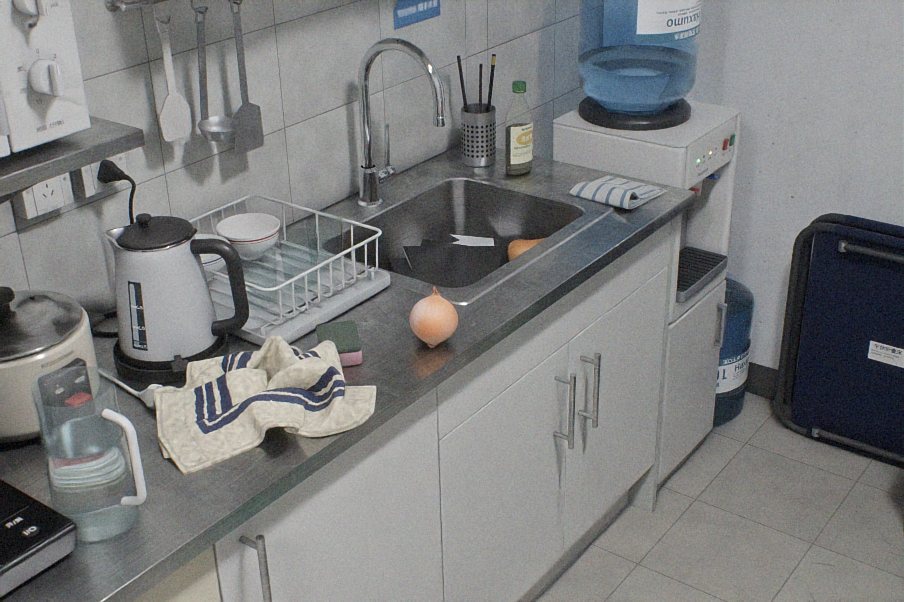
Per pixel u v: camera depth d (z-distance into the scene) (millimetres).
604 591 2564
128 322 1748
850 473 2938
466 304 1976
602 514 2562
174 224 1750
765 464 2982
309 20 2203
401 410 1729
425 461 1898
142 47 1902
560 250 2166
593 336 2292
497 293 2011
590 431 2397
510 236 2492
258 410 1610
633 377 2506
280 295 1822
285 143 2236
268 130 2189
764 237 3083
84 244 1910
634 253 2348
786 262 3072
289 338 1855
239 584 1586
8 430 1580
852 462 2980
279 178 2248
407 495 1880
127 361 1783
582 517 2477
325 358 1738
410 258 2351
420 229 2469
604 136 2532
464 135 2560
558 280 2051
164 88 1961
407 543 1918
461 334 1880
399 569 1919
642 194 2387
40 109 1339
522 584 2320
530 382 2126
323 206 2376
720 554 2667
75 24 1788
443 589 2065
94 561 1390
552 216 2408
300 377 1657
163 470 1556
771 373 3228
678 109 2566
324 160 2341
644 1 2394
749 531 2740
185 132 1942
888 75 2723
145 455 1589
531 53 2878
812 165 2923
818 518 2777
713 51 2968
